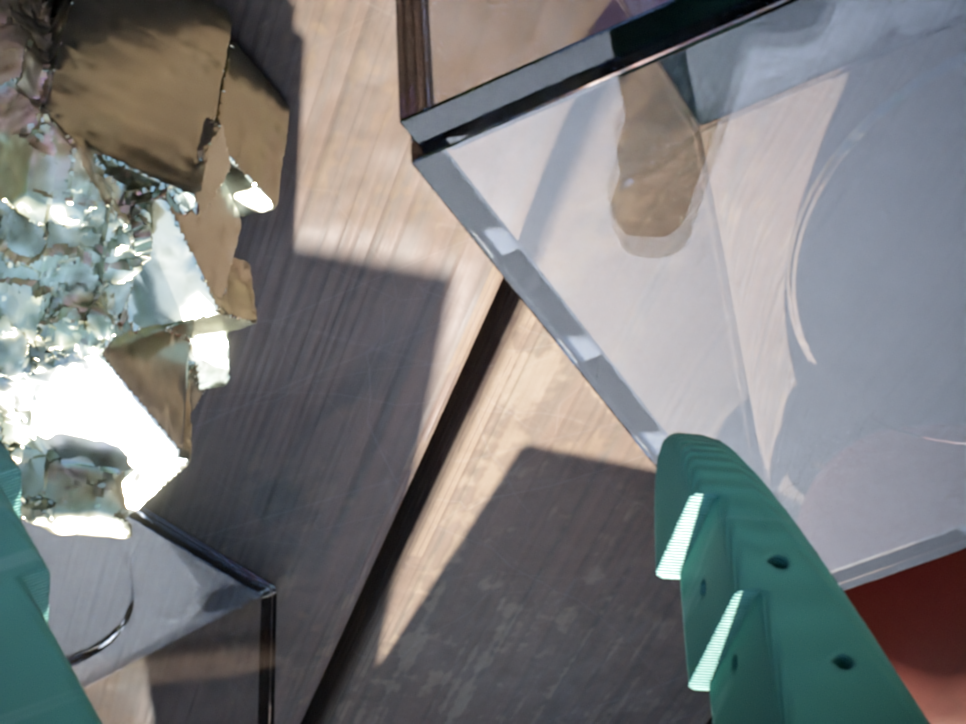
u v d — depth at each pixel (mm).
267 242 275
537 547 327
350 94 256
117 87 226
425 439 307
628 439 307
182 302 229
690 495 157
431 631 344
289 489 315
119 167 220
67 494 234
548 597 337
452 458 311
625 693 360
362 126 260
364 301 284
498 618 341
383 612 340
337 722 365
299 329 288
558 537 325
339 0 245
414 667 352
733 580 150
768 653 145
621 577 333
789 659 144
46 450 233
